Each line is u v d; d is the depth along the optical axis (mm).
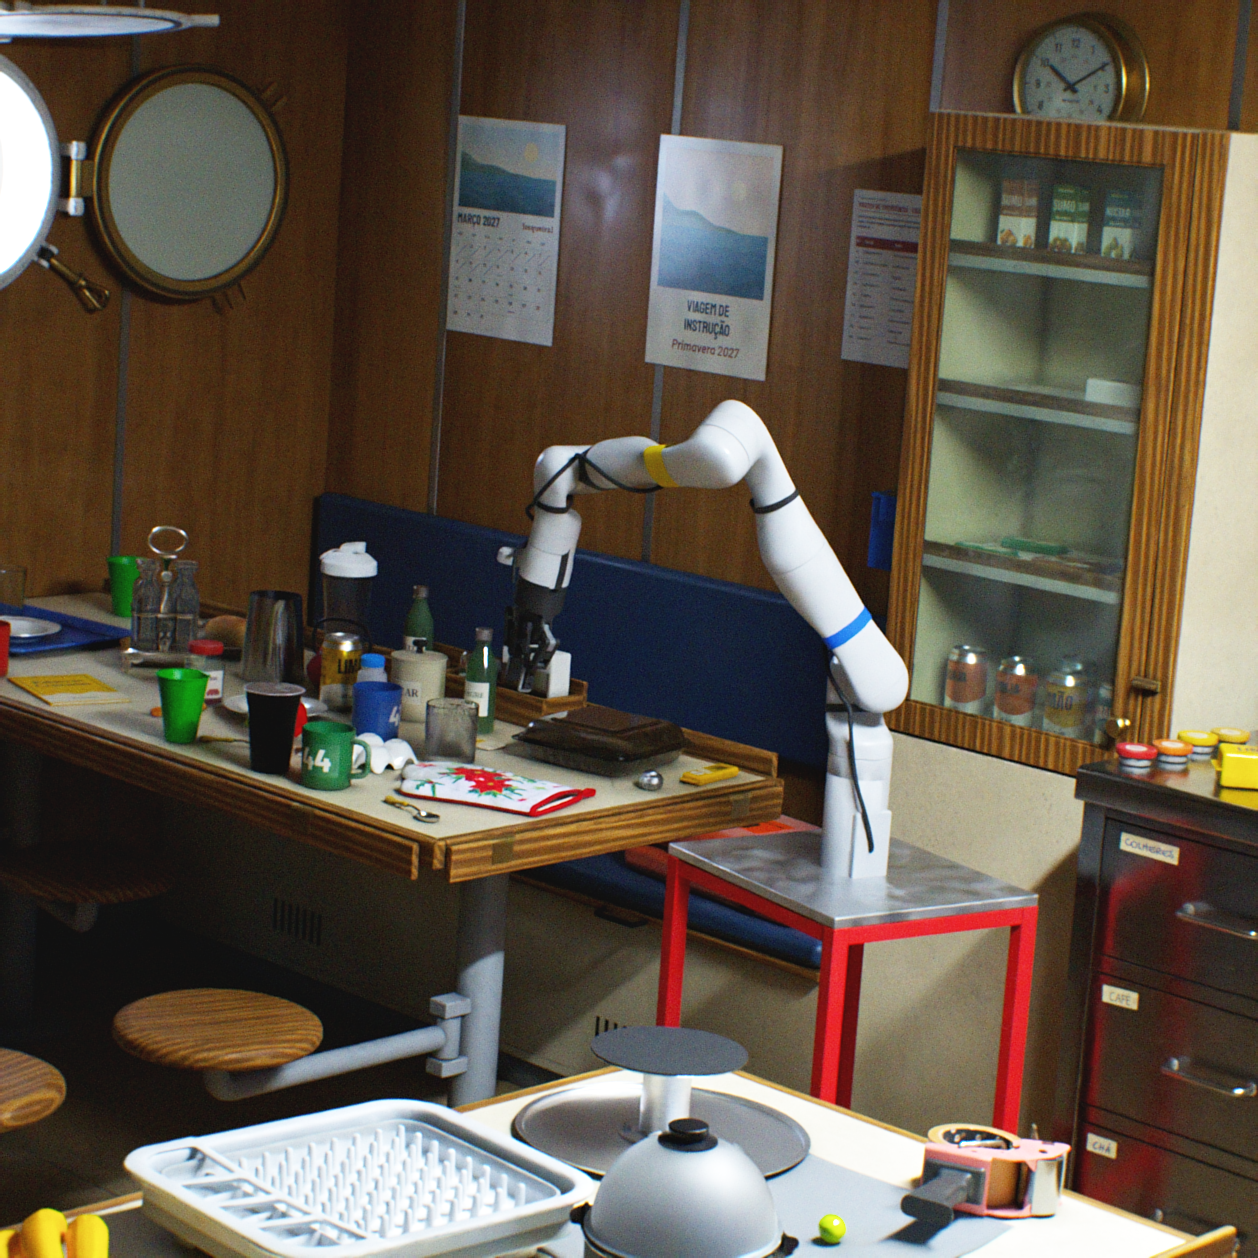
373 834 4444
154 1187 2806
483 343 6138
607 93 5852
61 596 6018
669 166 5751
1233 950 4333
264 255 6144
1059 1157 3105
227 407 6279
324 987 6034
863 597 5514
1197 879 4366
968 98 5270
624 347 5873
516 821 4528
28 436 5940
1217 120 4934
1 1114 4069
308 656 5611
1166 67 4992
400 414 6323
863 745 4442
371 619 6363
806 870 4492
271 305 6317
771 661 5614
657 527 5850
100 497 6088
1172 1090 4423
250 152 6095
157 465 6176
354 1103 5518
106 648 5555
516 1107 3311
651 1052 3222
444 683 5161
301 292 6369
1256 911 4302
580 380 5961
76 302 5968
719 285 5688
